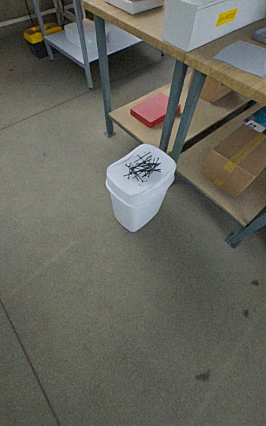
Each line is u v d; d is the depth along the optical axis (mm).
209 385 875
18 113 1769
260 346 948
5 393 851
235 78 630
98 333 962
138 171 876
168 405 841
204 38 720
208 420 821
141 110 1391
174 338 957
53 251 1158
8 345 933
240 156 985
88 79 1874
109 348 933
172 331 971
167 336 960
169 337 958
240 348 942
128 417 821
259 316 1009
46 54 2247
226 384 877
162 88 1617
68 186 1387
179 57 732
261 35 737
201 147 1291
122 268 1116
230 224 1262
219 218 1282
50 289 1056
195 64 701
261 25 832
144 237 1210
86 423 810
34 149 1556
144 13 878
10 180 1405
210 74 680
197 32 678
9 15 2377
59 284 1069
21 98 1878
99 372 889
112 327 975
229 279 1096
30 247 1167
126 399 847
